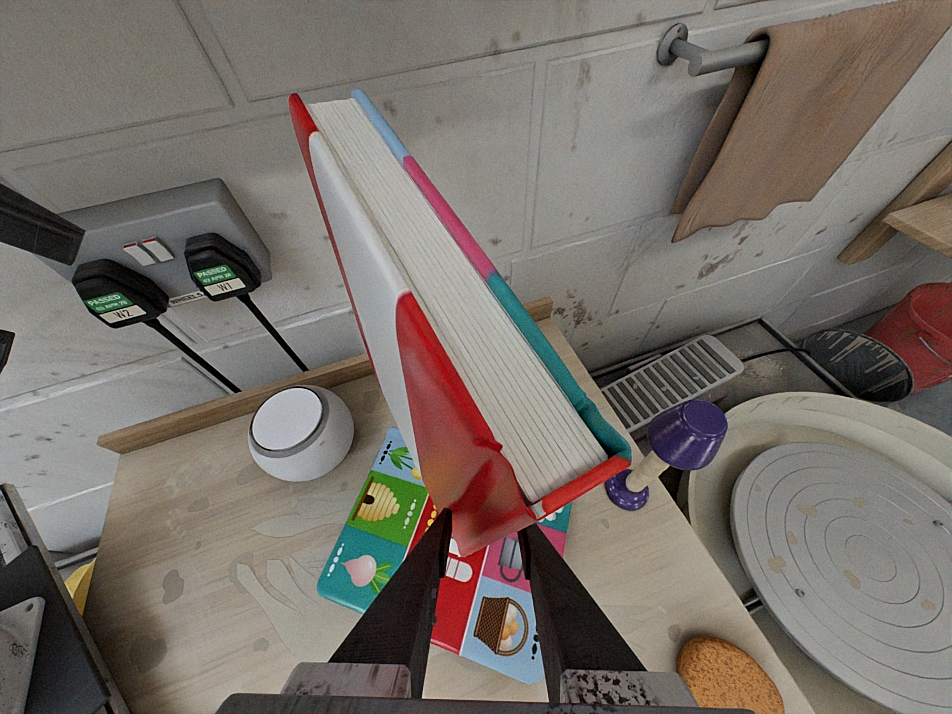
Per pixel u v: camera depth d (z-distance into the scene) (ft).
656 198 1.675
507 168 1.303
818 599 1.554
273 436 1.073
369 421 1.395
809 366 2.439
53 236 0.292
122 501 1.273
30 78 0.765
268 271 1.152
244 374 1.653
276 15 0.815
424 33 0.928
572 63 1.104
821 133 1.330
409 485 1.140
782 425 2.189
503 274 1.721
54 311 1.152
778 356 2.514
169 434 1.390
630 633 0.976
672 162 1.541
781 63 1.069
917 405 3.811
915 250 3.329
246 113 0.939
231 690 0.959
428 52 0.962
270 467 1.071
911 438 1.915
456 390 0.229
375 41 0.908
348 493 1.239
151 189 0.989
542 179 1.386
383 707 0.176
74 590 1.719
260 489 1.267
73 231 0.299
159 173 0.968
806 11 1.228
